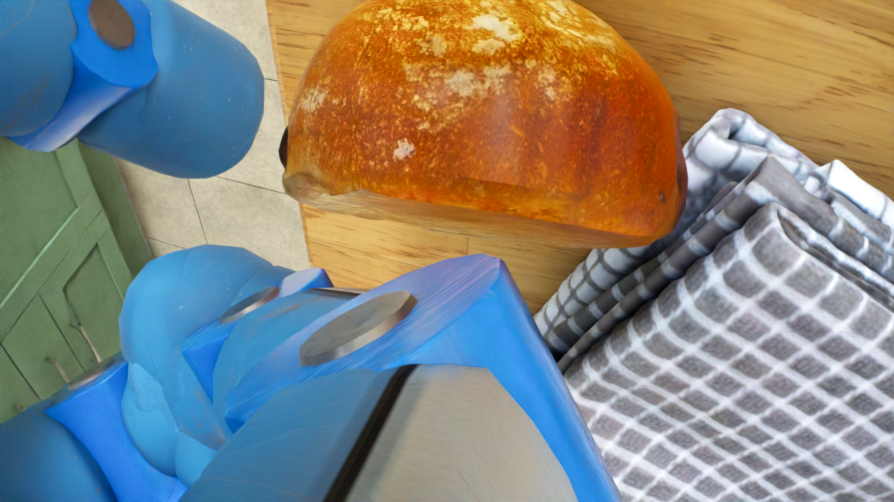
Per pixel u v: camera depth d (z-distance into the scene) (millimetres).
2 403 1615
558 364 240
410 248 307
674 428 228
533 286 297
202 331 75
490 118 148
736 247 176
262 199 1852
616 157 159
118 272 1986
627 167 160
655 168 164
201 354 68
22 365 1667
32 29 68
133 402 78
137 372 79
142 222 2128
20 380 1668
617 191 159
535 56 151
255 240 1984
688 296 190
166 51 84
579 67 154
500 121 148
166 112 87
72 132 83
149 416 77
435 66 149
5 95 67
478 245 292
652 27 203
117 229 2037
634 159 160
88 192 1787
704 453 229
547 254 282
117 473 79
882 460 191
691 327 191
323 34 246
